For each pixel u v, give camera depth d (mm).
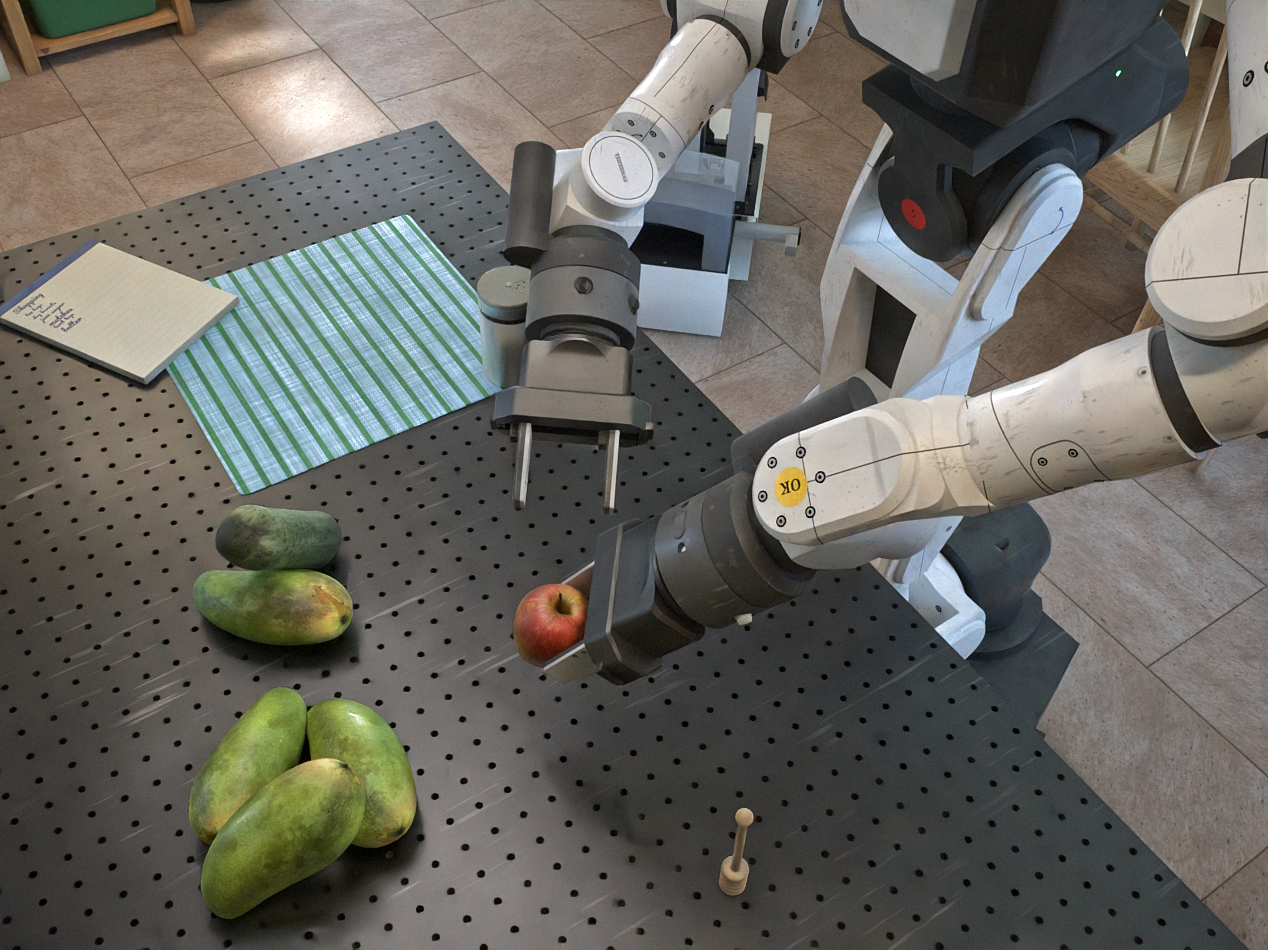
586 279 957
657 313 2398
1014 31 850
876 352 1265
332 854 880
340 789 867
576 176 967
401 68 3079
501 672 1065
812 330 2460
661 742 1015
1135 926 924
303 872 878
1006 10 835
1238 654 1966
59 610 1083
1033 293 2562
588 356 956
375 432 1240
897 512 684
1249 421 604
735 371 2372
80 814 956
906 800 987
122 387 1273
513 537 1156
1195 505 2179
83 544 1133
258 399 1266
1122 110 1063
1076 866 954
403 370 1302
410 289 1391
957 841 965
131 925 902
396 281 1400
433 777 987
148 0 3074
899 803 988
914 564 1330
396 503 1179
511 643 1076
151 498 1173
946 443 682
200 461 1207
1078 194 1057
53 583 1103
